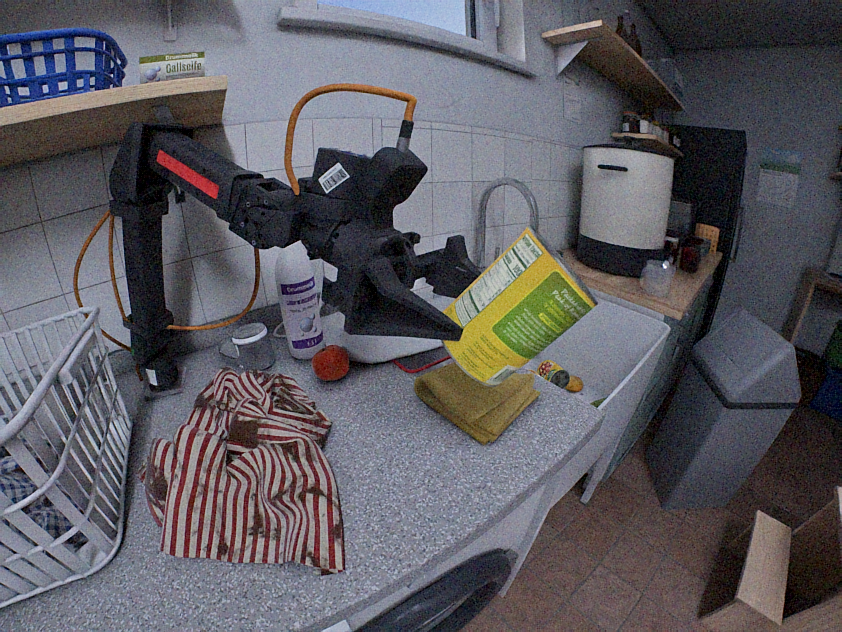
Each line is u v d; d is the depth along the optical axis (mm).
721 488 888
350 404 480
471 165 915
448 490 336
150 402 444
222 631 167
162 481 248
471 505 315
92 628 132
